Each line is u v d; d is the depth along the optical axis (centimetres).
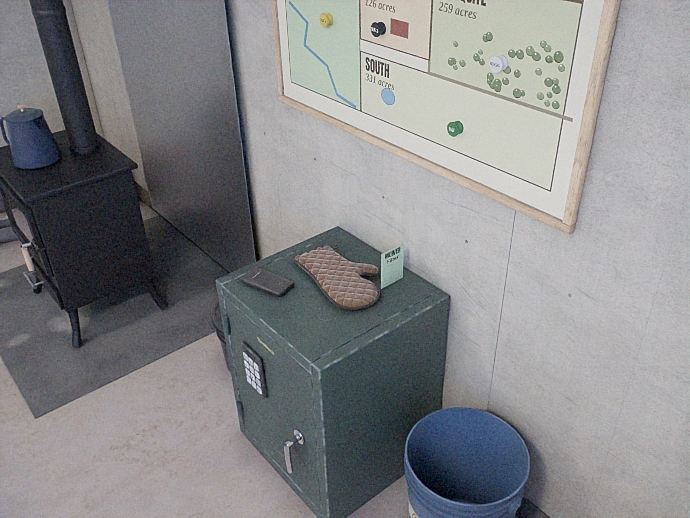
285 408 176.6
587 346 143.0
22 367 243.7
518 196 140.4
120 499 195.6
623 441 145.1
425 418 171.0
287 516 189.4
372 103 167.1
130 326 262.0
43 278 249.7
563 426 158.5
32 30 316.1
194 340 254.0
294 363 160.5
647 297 126.4
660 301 124.4
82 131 237.0
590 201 128.4
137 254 252.6
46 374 240.2
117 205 238.4
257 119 219.9
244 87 218.7
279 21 185.8
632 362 135.0
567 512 169.4
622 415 142.5
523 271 149.6
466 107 142.6
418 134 157.9
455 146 149.6
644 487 145.3
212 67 224.2
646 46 108.4
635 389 137.0
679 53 104.7
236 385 201.5
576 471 160.9
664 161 113.4
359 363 159.5
